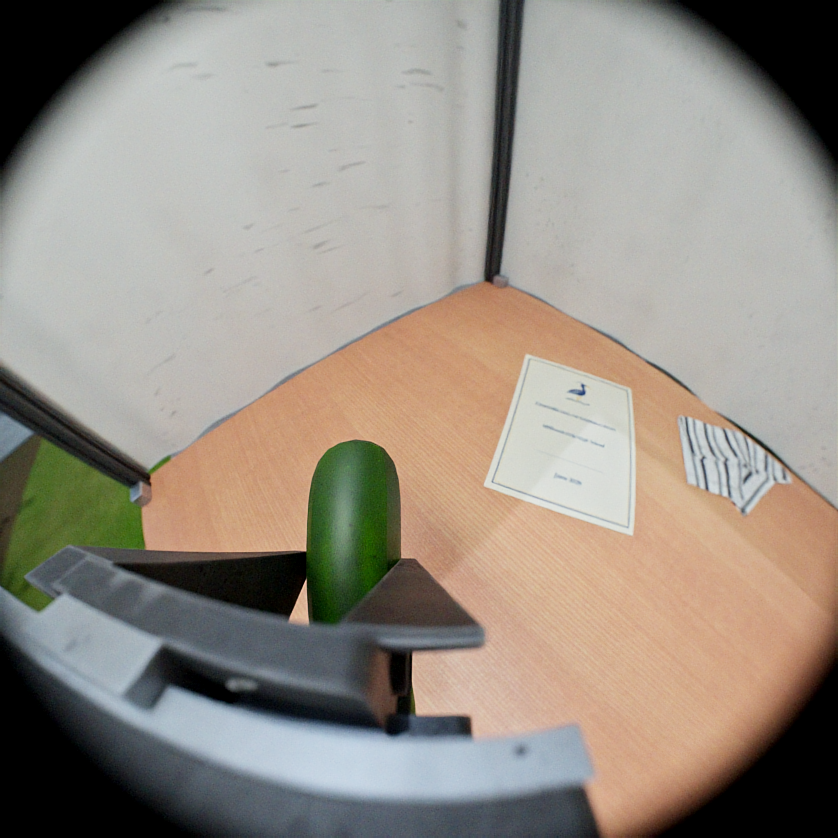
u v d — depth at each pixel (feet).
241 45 0.439
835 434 0.659
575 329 1.742
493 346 1.641
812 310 0.597
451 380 1.476
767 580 0.626
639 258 1.236
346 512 0.345
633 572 0.797
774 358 0.824
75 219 0.464
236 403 1.408
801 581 0.571
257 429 1.342
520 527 0.976
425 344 1.680
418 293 1.882
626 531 0.898
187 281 0.875
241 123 0.623
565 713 0.541
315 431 1.315
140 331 0.850
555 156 1.215
